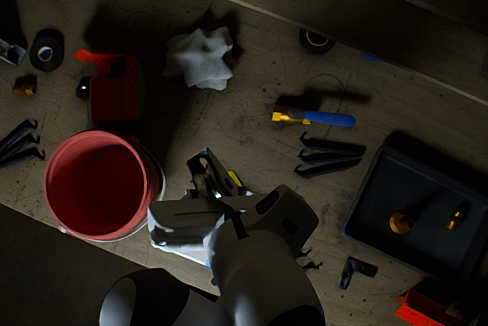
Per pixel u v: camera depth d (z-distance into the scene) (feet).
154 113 3.636
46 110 3.637
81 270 6.547
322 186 3.621
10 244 6.556
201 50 3.470
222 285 1.976
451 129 3.630
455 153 3.626
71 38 3.651
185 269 3.608
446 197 3.608
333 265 3.607
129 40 3.649
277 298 1.695
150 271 1.809
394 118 3.633
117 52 3.647
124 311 1.691
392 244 3.600
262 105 3.636
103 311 1.771
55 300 6.537
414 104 3.635
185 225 2.207
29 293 6.540
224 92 3.639
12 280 6.544
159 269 1.832
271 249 1.945
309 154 3.627
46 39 3.588
